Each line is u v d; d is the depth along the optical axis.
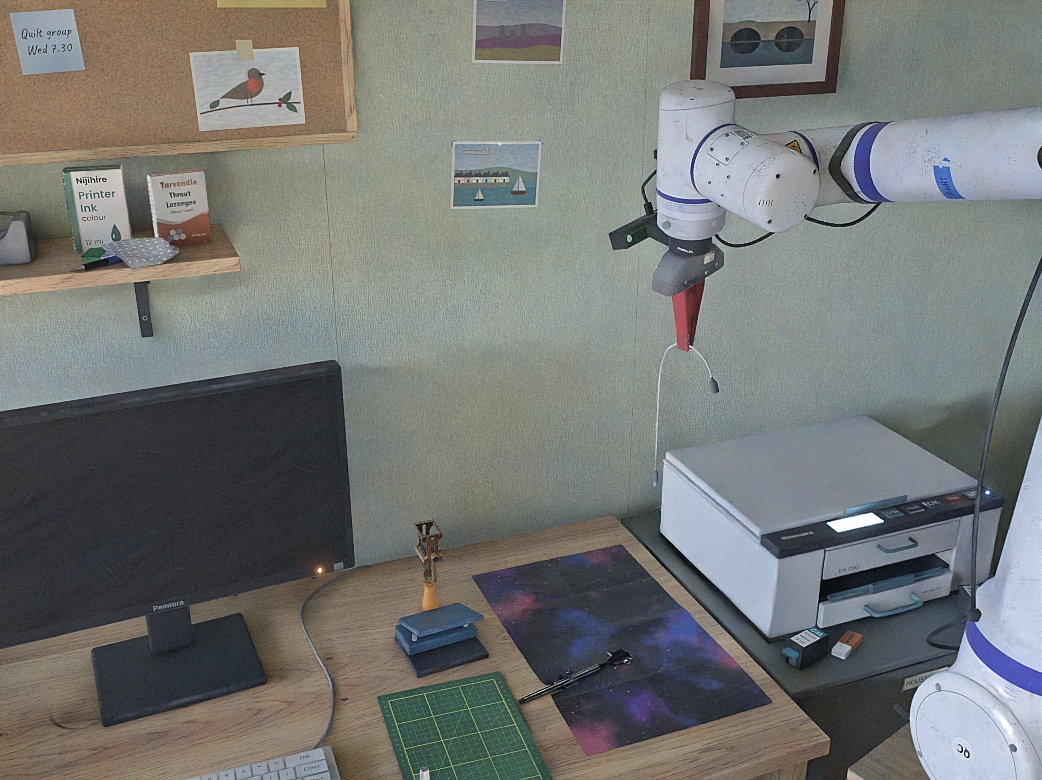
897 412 2.222
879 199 1.349
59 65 1.417
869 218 2.016
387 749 1.403
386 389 1.773
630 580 1.768
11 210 1.468
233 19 1.477
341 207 1.636
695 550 1.836
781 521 1.662
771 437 1.941
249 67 1.506
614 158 1.776
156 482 1.440
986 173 1.175
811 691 1.569
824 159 1.360
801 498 1.730
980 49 1.971
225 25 1.476
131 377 1.610
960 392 2.269
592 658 1.578
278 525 1.539
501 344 1.822
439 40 1.601
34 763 1.380
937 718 1.134
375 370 1.754
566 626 1.651
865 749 1.667
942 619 1.720
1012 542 1.048
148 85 1.467
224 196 1.566
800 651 1.587
